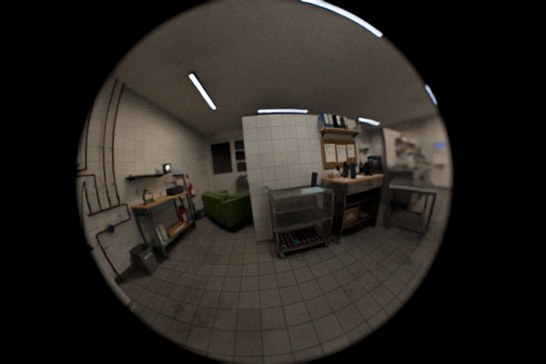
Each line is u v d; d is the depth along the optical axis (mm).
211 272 993
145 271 703
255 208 1594
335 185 1305
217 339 273
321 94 1977
